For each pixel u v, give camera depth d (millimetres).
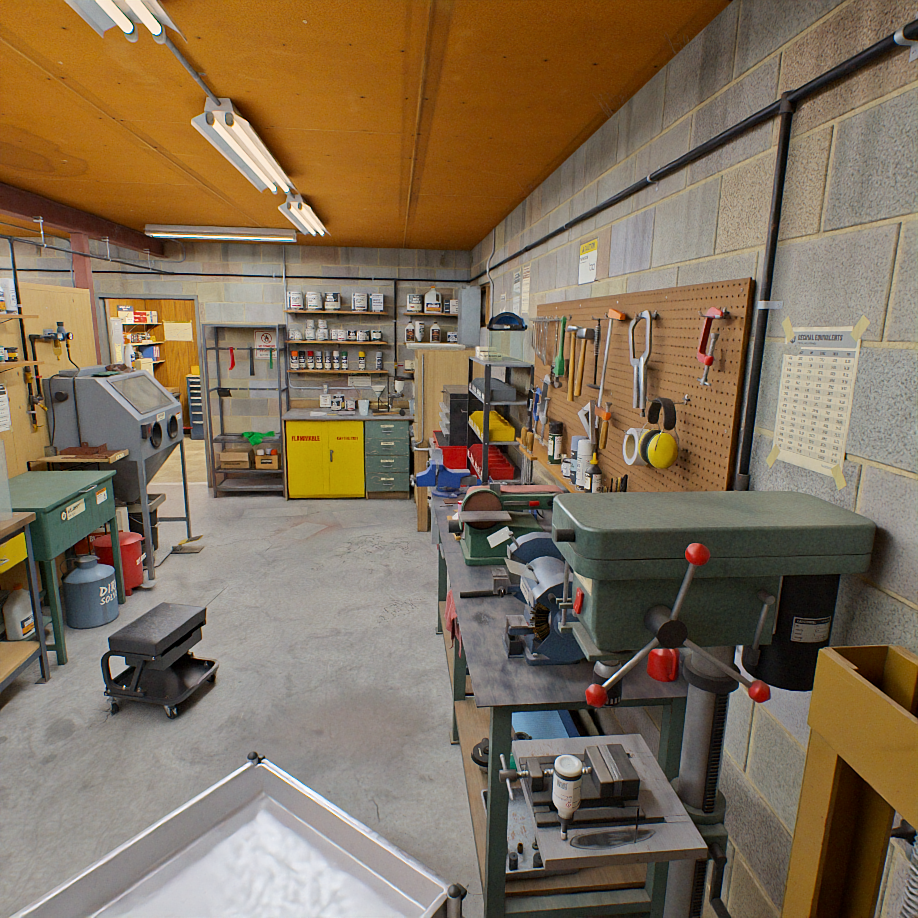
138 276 6349
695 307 1634
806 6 1226
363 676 3267
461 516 2315
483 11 1562
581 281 2712
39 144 2844
